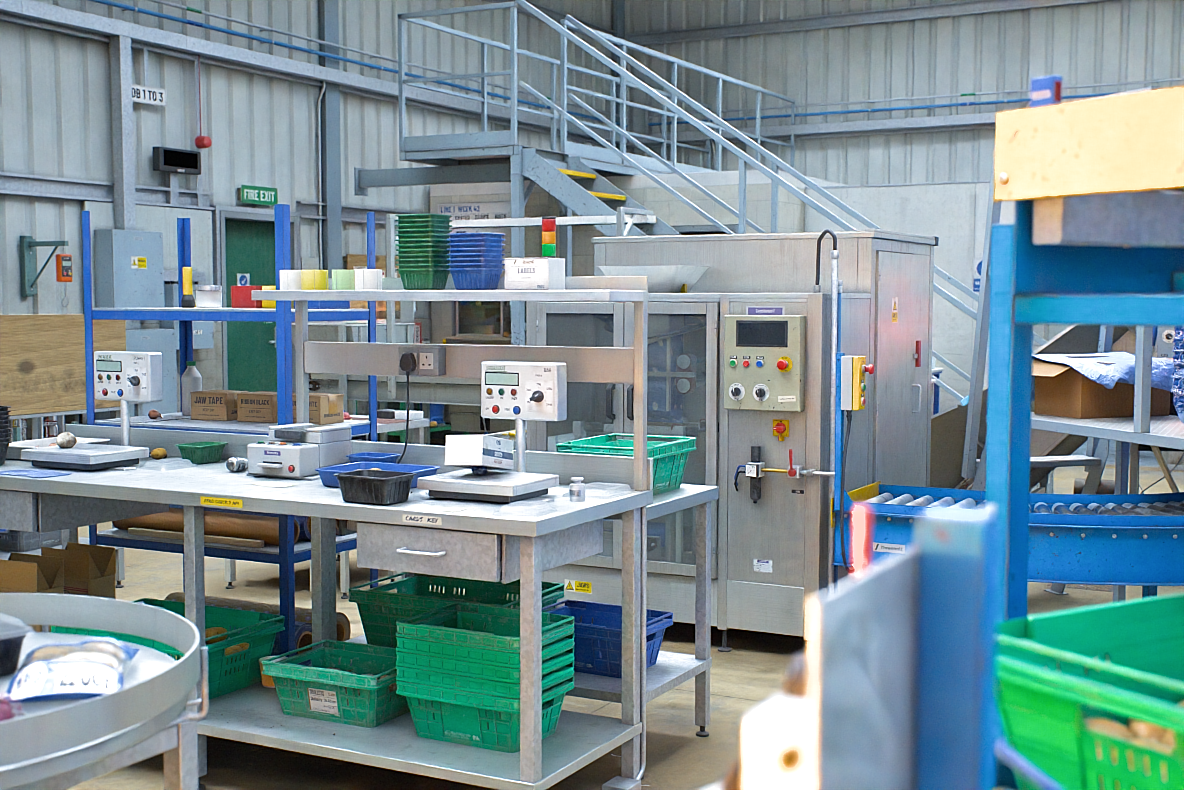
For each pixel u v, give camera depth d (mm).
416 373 4314
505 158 12261
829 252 6035
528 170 11304
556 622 3914
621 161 12967
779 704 810
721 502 5679
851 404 5267
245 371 12196
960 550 840
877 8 16331
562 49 11971
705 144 17444
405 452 4435
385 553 3722
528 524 3501
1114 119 1812
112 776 4246
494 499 3769
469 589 4964
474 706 3811
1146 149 1774
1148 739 1590
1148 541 5020
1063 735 1500
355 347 4470
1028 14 15591
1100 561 5034
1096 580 5040
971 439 6425
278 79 12310
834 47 16591
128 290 10592
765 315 5491
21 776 1987
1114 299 1876
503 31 15481
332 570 4709
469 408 10365
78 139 10452
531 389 3989
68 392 6643
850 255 5993
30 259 10027
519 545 3634
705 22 17353
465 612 4154
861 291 5980
